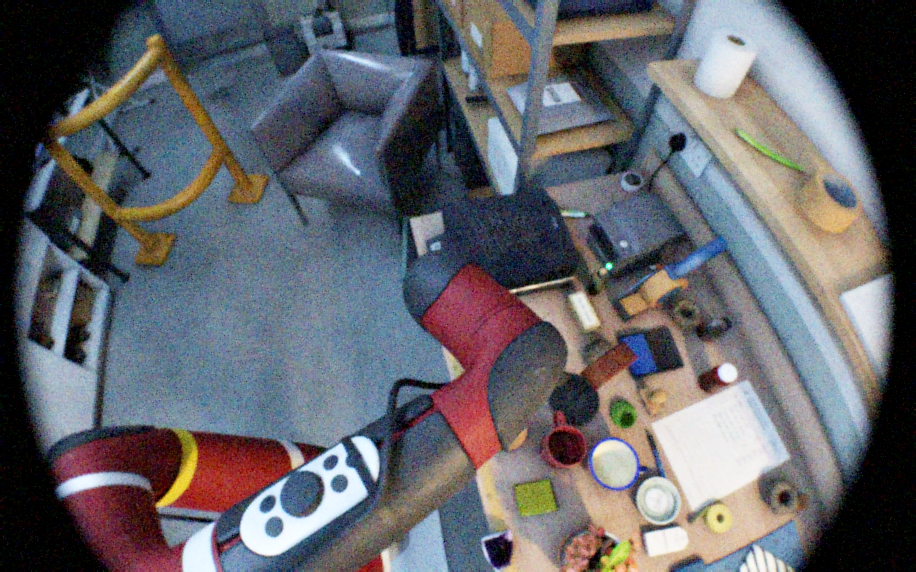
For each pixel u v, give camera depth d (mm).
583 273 1061
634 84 1164
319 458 276
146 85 3172
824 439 740
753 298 907
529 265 969
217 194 2485
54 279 1815
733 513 768
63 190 2226
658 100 1079
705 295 1015
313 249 2238
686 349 948
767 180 604
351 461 258
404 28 2573
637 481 815
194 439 403
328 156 1897
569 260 971
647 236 950
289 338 1985
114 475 288
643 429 866
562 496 810
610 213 1011
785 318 829
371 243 2241
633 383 916
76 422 1586
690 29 873
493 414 280
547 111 1191
